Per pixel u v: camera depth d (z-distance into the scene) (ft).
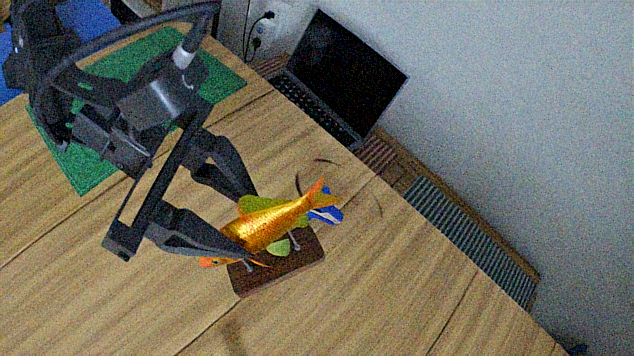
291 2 3.640
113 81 0.831
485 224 3.335
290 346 1.344
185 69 0.641
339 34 3.116
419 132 3.463
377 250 1.713
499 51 2.516
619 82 1.883
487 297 1.703
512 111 2.693
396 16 2.974
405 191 3.207
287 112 2.079
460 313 1.613
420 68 3.099
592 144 2.276
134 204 1.507
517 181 2.960
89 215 1.404
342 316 1.476
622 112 1.961
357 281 1.592
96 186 1.493
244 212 0.981
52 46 0.748
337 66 3.212
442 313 1.592
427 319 1.557
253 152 1.854
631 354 2.526
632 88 1.813
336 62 3.207
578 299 2.937
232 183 1.019
